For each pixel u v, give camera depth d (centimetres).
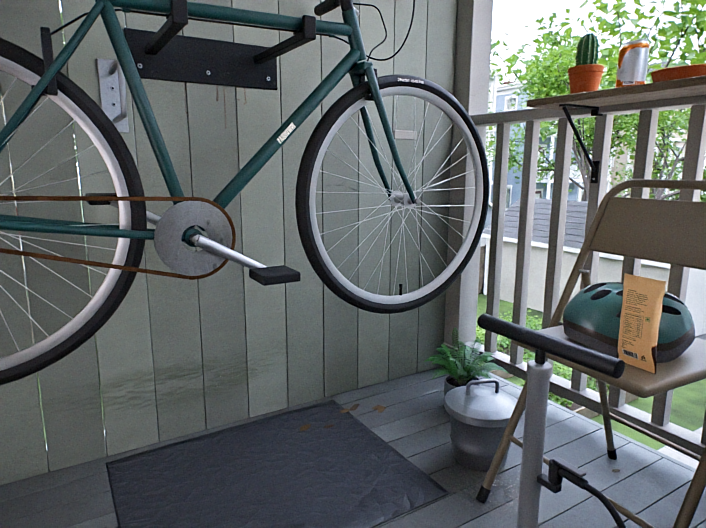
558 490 77.8
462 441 138.0
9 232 123.5
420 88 140.2
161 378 149.0
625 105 135.1
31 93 91.3
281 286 164.6
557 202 159.1
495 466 125.4
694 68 107.5
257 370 165.1
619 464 141.7
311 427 160.6
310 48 156.1
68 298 132.6
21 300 127.2
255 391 166.0
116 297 107.7
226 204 117.1
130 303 140.9
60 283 131.1
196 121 142.0
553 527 116.9
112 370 141.4
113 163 103.6
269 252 160.3
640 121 134.9
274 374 168.7
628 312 94.3
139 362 144.9
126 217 106.6
